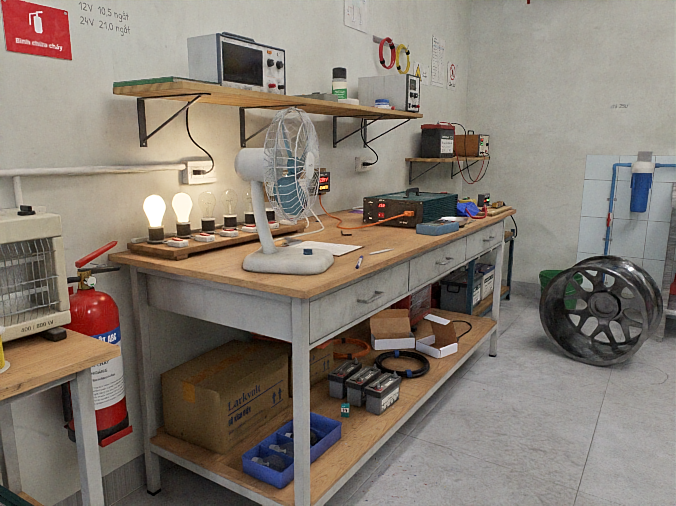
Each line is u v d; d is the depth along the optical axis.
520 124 3.655
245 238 1.613
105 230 1.468
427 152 3.058
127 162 1.503
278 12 1.981
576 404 2.223
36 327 1.014
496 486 1.683
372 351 2.275
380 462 1.808
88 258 1.316
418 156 3.219
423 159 2.999
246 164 1.269
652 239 3.335
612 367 2.602
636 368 2.588
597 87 3.361
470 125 3.845
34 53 1.252
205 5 1.681
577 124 3.460
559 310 2.886
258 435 1.609
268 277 1.221
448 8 3.360
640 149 3.290
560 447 1.903
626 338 2.730
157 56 1.549
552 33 3.450
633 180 3.241
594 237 3.517
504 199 3.801
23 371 0.893
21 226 0.970
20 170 1.232
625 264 2.686
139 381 1.564
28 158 1.271
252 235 1.639
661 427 2.042
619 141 3.345
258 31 1.901
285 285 1.151
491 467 1.783
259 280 1.193
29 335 1.062
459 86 3.681
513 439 1.954
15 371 0.893
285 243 1.636
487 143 3.578
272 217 1.884
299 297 1.120
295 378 1.219
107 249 1.357
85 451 1.013
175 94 1.407
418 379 2.003
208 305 1.384
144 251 1.447
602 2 3.268
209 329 1.858
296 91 2.128
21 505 1.060
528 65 3.563
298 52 2.110
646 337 2.689
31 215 1.006
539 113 3.576
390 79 2.349
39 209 1.276
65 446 1.437
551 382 2.430
